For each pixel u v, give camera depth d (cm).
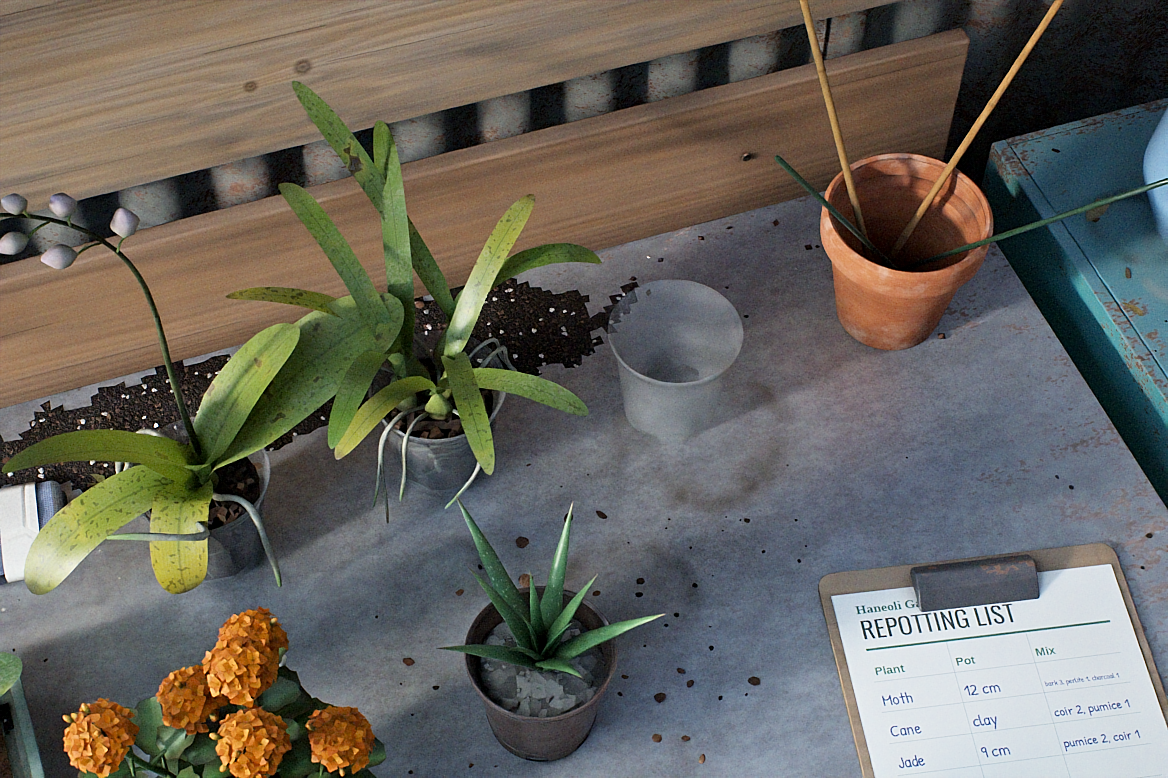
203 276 140.1
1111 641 131.1
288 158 153.2
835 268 143.3
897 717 127.6
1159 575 135.0
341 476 140.3
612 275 152.1
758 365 146.6
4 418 143.5
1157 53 181.2
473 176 141.6
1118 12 173.6
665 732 127.6
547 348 147.4
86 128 128.7
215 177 152.3
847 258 138.3
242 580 134.8
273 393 127.8
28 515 136.3
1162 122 147.8
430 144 155.9
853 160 155.5
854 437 142.4
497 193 144.0
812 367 146.4
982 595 132.9
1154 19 177.2
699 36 142.0
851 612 132.6
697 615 133.1
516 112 156.2
